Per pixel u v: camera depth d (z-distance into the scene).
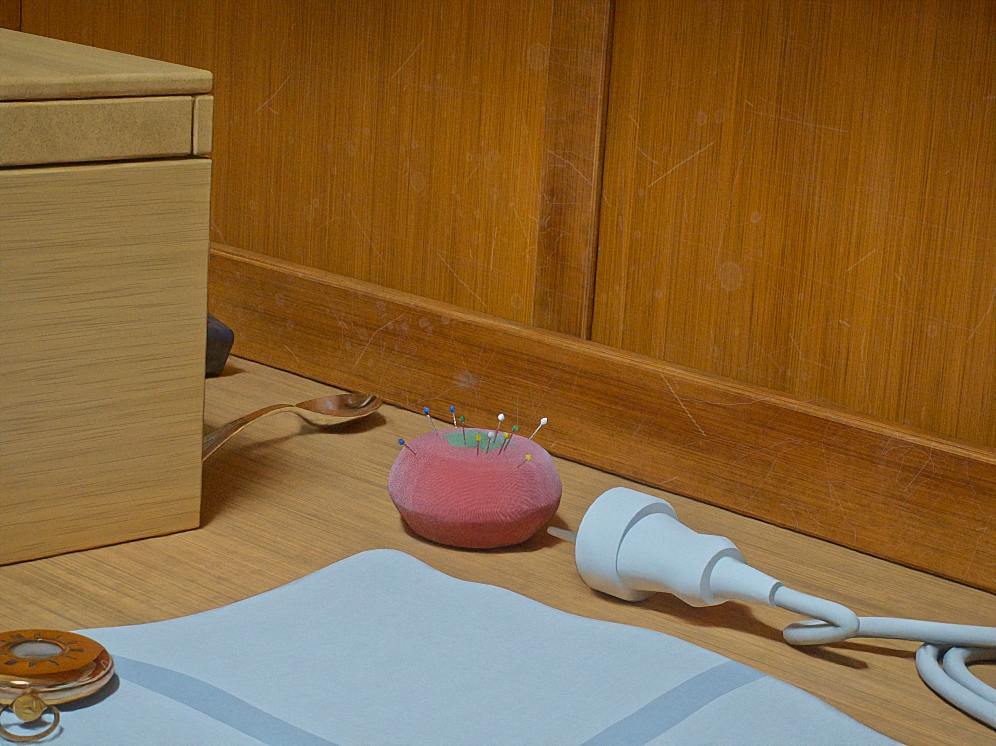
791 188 0.870
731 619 0.757
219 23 1.095
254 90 1.083
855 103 0.845
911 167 0.831
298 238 1.074
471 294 0.998
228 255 1.070
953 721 0.680
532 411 0.944
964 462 0.799
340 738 0.637
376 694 0.671
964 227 0.819
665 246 0.918
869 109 0.841
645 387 0.899
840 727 0.666
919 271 0.834
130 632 0.702
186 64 1.116
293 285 1.040
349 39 1.032
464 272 1.000
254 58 1.080
